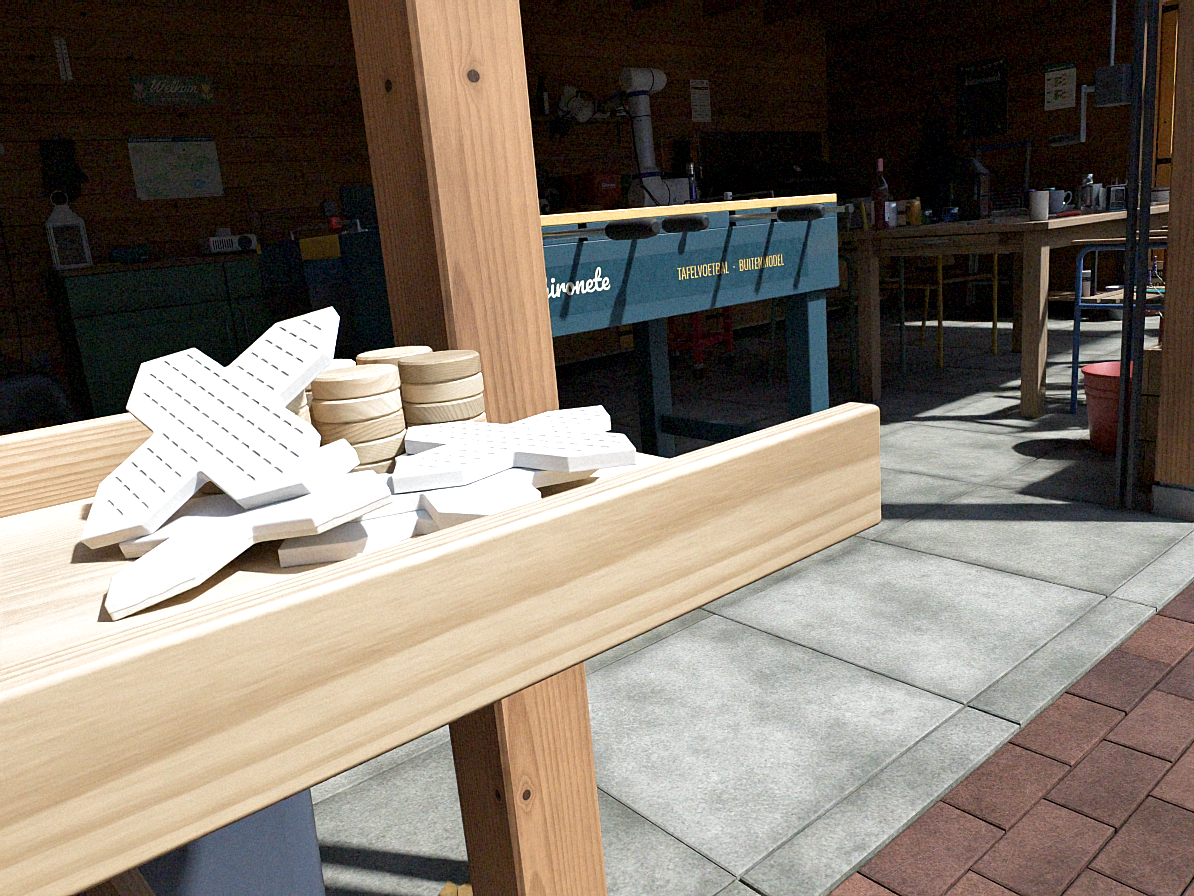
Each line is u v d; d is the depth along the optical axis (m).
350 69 4.993
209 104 4.550
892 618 1.930
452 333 0.835
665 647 1.893
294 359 0.465
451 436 0.513
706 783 1.424
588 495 0.310
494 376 0.868
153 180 4.431
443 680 0.276
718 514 0.348
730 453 0.350
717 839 1.292
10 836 0.205
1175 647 1.701
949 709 1.567
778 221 2.203
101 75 4.231
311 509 0.390
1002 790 1.340
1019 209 4.416
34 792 0.208
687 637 1.929
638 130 4.805
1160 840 1.205
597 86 6.088
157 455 0.450
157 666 0.222
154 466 0.446
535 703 0.952
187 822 0.231
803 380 2.412
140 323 4.058
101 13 4.197
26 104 4.056
